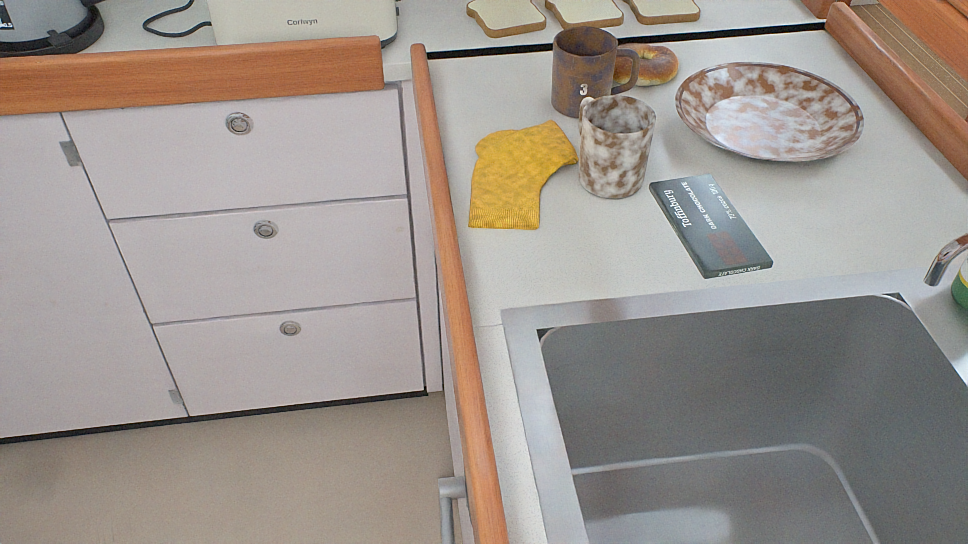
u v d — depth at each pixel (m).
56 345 1.507
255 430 1.802
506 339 0.794
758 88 1.109
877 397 0.890
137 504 1.674
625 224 0.921
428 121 1.004
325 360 1.633
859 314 0.855
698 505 0.942
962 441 0.766
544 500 0.667
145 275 1.420
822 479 0.966
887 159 1.006
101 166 1.260
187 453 1.760
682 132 1.052
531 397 0.743
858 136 0.989
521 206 0.934
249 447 1.770
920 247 0.889
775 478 0.967
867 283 0.848
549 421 0.724
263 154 1.282
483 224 0.913
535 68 1.173
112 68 1.131
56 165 1.248
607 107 0.953
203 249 1.397
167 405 1.663
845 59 1.182
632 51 1.044
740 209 0.938
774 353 0.881
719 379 0.898
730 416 0.946
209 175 1.296
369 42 1.155
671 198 0.936
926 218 0.924
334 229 1.405
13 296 1.414
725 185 0.971
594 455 0.962
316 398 1.711
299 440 1.782
